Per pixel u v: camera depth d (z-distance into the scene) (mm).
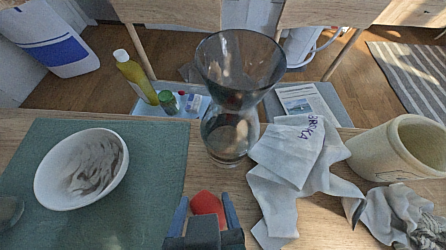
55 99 1264
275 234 228
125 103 1268
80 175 284
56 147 260
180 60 1536
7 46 1094
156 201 282
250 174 308
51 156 257
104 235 255
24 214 266
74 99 1270
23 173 298
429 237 248
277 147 296
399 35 1876
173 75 1436
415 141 286
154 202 281
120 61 500
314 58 1618
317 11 566
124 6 534
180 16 557
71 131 343
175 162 317
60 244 248
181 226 188
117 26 1774
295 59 1414
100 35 1684
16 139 332
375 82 1479
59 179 261
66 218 265
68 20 1497
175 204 281
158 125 357
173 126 357
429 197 303
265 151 310
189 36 1728
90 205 275
